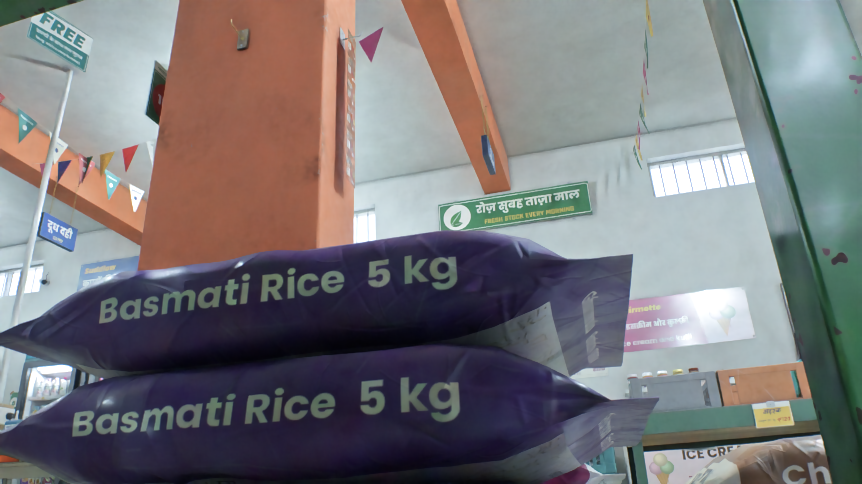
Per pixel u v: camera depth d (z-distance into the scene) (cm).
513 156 566.2
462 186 569.0
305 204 136.0
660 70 461.2
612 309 42.2
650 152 531.9
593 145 548.8
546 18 408.3
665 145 530.6
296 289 39.0
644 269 497.1
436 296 36.6
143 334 41.2
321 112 144.4
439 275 36.8
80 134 505.7
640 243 505.6
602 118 516.2
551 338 41.8
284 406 35.3
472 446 32.5
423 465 34.4
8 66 426.1
